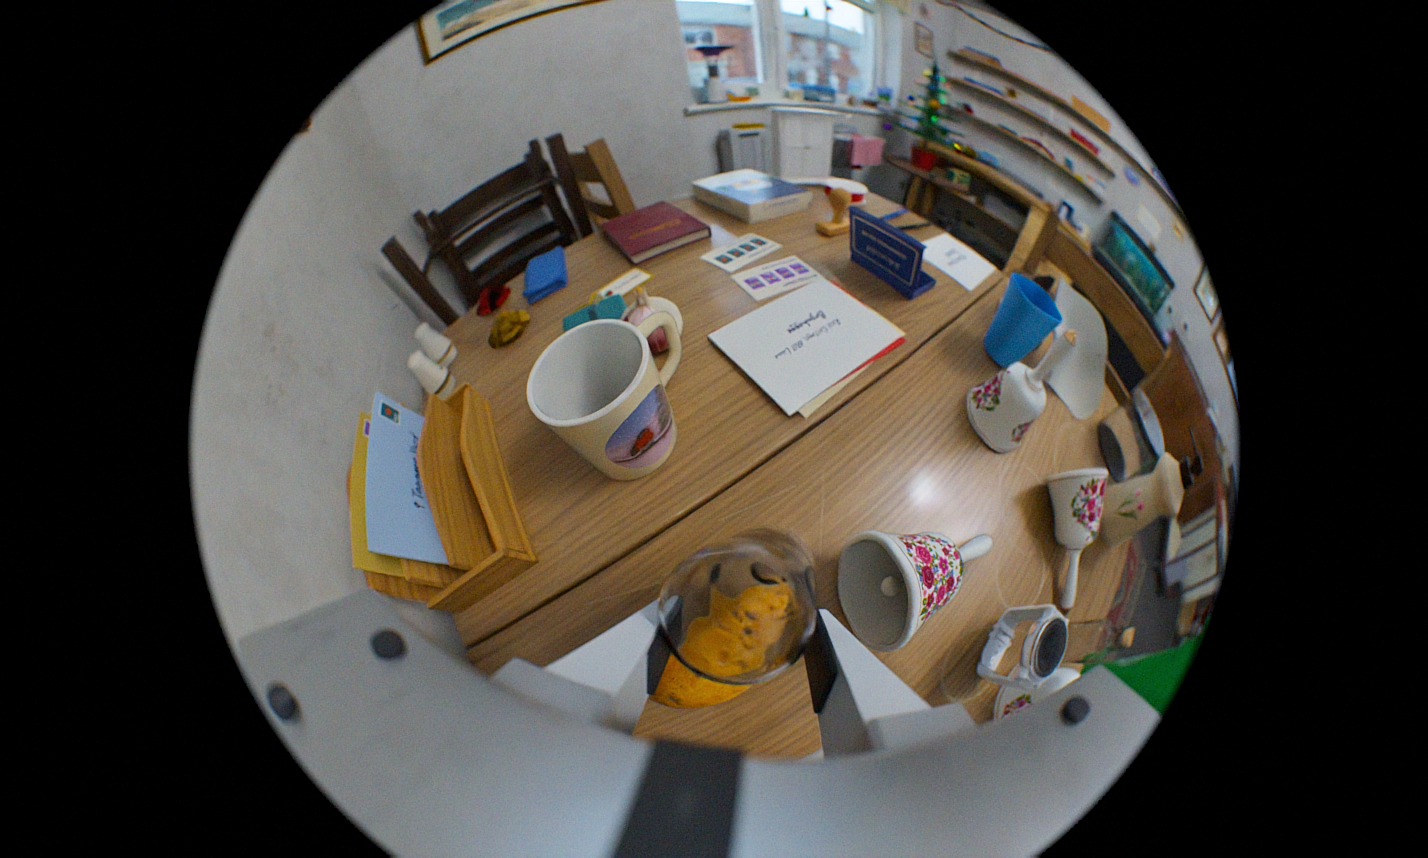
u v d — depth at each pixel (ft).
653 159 2.766
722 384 0.910
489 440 0.848
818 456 0.789
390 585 0.441
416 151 1.029
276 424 0.244
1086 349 0.632
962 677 0.488
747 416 0.857
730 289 1.097
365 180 0.618
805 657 0.282
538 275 1.248
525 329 1.149
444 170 1.452
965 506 0.682
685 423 0.866
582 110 1.795
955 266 1.122
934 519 0.682
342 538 0.438
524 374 1.028
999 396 0.658
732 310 1.044
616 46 1.181
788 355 0.909
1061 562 0.540
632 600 0.680
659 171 2.951
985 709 0.420
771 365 0.898
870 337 0.918
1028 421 0.606
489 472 0.748
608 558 0.729
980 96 1.847
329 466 0.472
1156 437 0.323
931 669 0.521
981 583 0.587
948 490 0.708
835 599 0.638
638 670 0.195
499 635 0.645
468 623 0.658
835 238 1.236
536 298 1.216
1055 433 0.719
